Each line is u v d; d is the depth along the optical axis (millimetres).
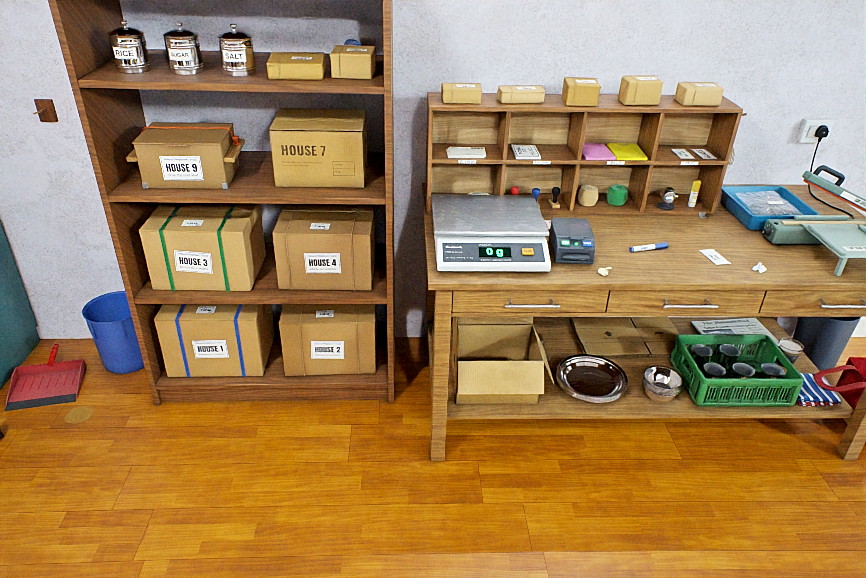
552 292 2029
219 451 2399
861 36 2414
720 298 2064
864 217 2426
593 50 2397
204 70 2096
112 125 2179
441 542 2090
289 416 2562
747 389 2503
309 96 2443
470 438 2484
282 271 2381
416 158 2583
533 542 2100
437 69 2410
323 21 2311
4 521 2130
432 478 2313
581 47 2390
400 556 2044
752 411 2401
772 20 2371
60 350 2886
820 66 2462
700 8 2339
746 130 2577
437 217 2127
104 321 2806
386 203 2187
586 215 2392
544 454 2424
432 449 2348
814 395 2443
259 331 2535
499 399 2382
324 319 2512
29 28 2294
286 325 2485
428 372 2813
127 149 2294
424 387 2729
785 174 2680
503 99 2194
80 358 2841
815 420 2624
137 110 2383
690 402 2433
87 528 2111
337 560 2027
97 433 2465
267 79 2027
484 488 2280
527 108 2181
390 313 2415
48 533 2094
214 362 2563
